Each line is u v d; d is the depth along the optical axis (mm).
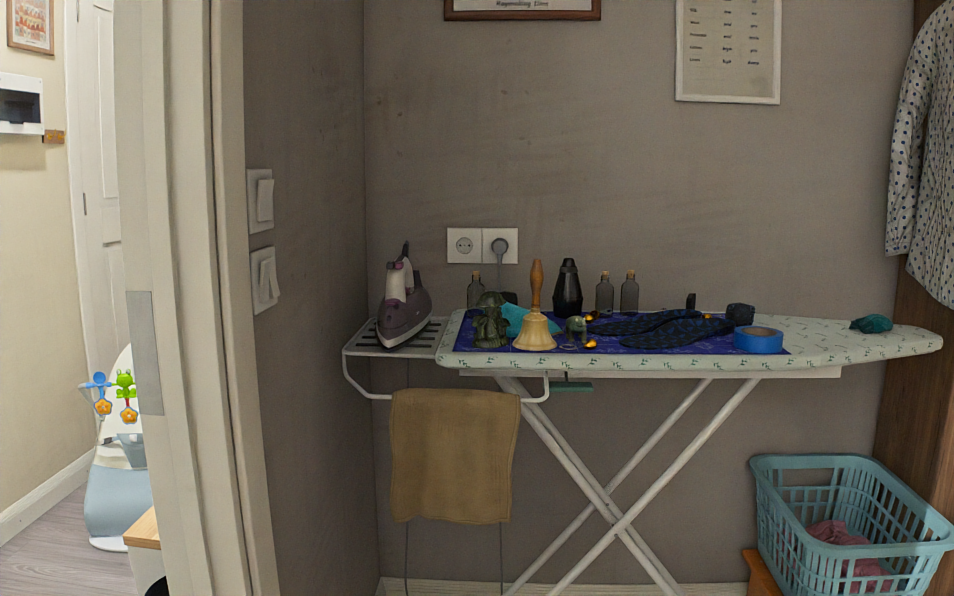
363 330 1365
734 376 1177
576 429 1597
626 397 1574
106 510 1946
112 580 1758
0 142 1904
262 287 856
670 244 1499
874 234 1462
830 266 1483
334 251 1262
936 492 1262
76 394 2346
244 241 795
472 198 1509
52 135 2155
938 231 1207
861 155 1430
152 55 677
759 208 1470
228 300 754
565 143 1472
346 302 1361
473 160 1492
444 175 1503
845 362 1127
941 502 1241
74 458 2317
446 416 1096
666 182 1474
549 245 1518
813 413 1553
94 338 2453
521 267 1531
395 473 1112
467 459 1114
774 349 1114
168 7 676
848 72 1397
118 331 2658
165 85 687
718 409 1566
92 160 2433
